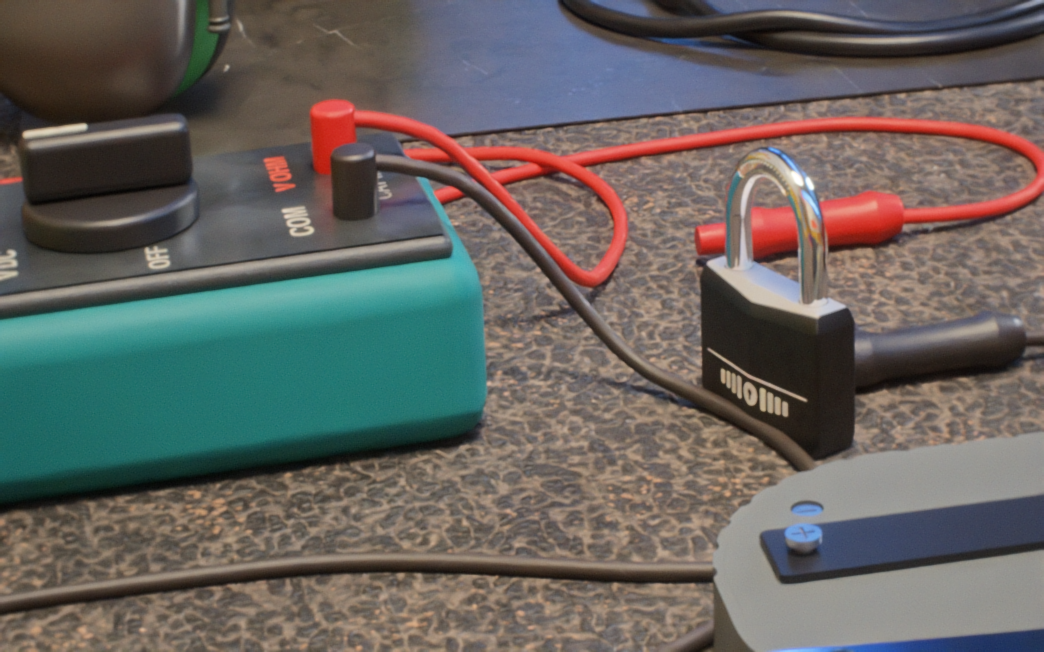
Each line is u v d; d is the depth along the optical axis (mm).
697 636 490
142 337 553
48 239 572
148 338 554
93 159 578
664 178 734
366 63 845
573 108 791
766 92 796
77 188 579
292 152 625
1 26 766
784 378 566
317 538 543
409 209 585
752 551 425
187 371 558
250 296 560
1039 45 829
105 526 553
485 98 804
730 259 580
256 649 501
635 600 512
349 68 841
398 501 557
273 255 563
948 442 570
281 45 869
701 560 526
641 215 708
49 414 553
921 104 784
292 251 564
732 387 583
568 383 609
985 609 403
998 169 728
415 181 602
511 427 588
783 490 445
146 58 767
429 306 566
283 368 562
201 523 552
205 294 559
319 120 605
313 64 847
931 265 665
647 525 541
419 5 905
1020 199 696
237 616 514
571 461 571
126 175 581
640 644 496
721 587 415
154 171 582
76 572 534
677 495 553
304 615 513
